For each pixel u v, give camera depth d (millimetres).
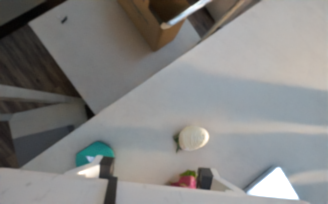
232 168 376
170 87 363
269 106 394
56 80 1189
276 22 405
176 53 780
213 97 376
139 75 753
